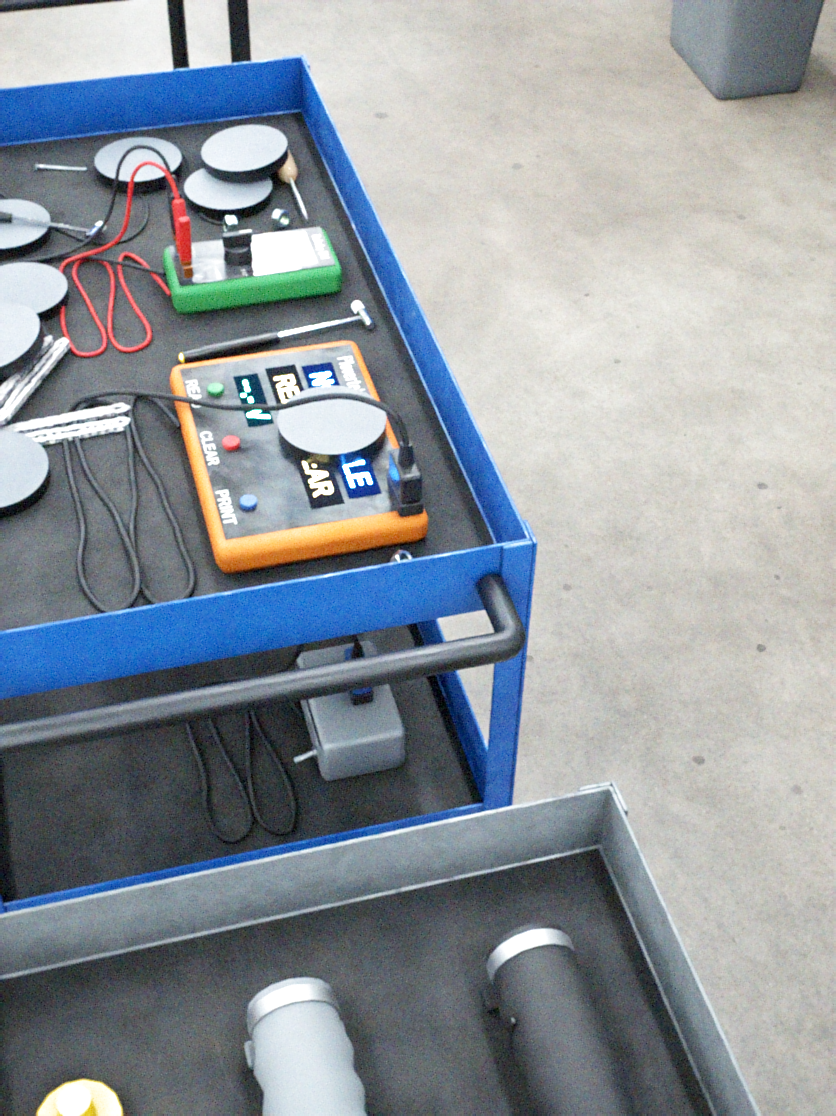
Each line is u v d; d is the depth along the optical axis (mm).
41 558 1385
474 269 3208
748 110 3711
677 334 3058
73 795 1632
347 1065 1031
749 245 3290
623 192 3434
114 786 1642
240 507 1387
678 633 2480
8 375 1557
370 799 1635
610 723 2344
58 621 1232
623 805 1163
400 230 3309
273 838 1598
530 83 3789
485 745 1599
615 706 2368
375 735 1622
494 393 2914
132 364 1590
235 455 1437
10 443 1464
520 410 2879
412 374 1586
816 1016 2000
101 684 1743
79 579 1361
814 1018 1998
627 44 3946
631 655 2444
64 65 3814
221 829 1605
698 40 3771
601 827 1207
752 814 2227
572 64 3863
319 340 1624
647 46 3940
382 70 3824
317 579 1274
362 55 3878
